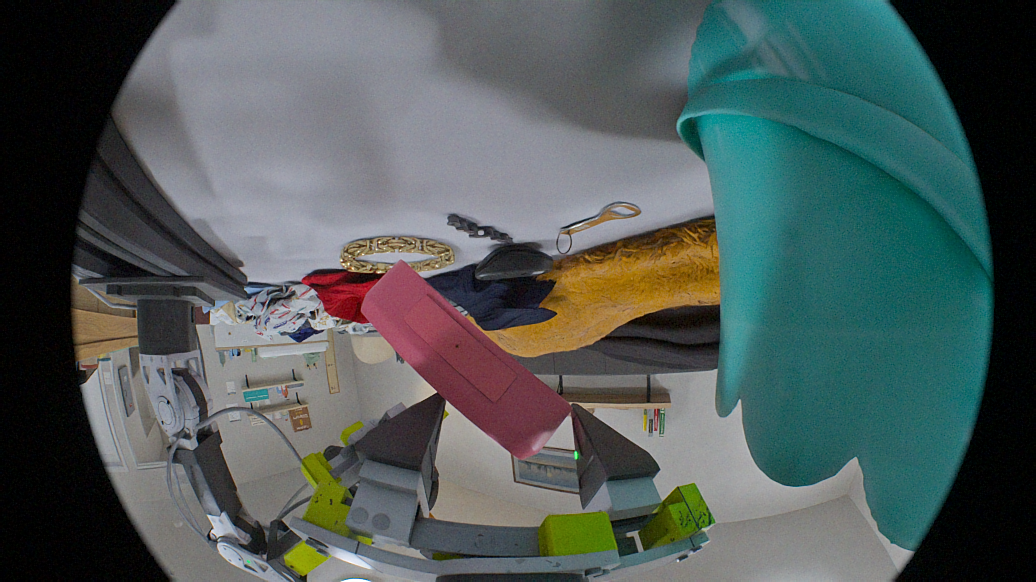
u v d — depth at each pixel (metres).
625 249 0.310
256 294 0.400
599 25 0.054
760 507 1.096
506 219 0.238
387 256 0.325
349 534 0.055
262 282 0.357
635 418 1.596
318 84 0.057
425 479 0.085
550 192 0.187
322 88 0.059
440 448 2.347
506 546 0.064
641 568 0.064
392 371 2.661
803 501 0.917
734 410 1.310
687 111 0.058
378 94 0.073
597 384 1.720
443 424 2.320
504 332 0.632
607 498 0.082
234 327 1.433
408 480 0.074
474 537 0.065
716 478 1.303
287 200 0.127
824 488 0.842
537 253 0.350
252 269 0.260
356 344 2.159
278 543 0.140
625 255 0.314
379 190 0.150
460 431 2.227
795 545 0.637
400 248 0.254
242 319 0.429
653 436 1.534
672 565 0.994
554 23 0.054
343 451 0.162
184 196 0.064
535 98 0.090
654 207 0.220
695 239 0.249
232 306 0.414
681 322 0.718
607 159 0.142
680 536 0.063
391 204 0.175
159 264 0.058
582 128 0.112
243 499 1.052
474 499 2.025
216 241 0.139
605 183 0.174
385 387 2.732
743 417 0.051
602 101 0.092
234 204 0.103
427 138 0.109
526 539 0.068
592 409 1.663
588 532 0.063
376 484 0.070
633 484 0.087
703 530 0.066
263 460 1.618
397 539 0.055
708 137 0.069
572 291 0.506
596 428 0.122
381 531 0.055
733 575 0.704
